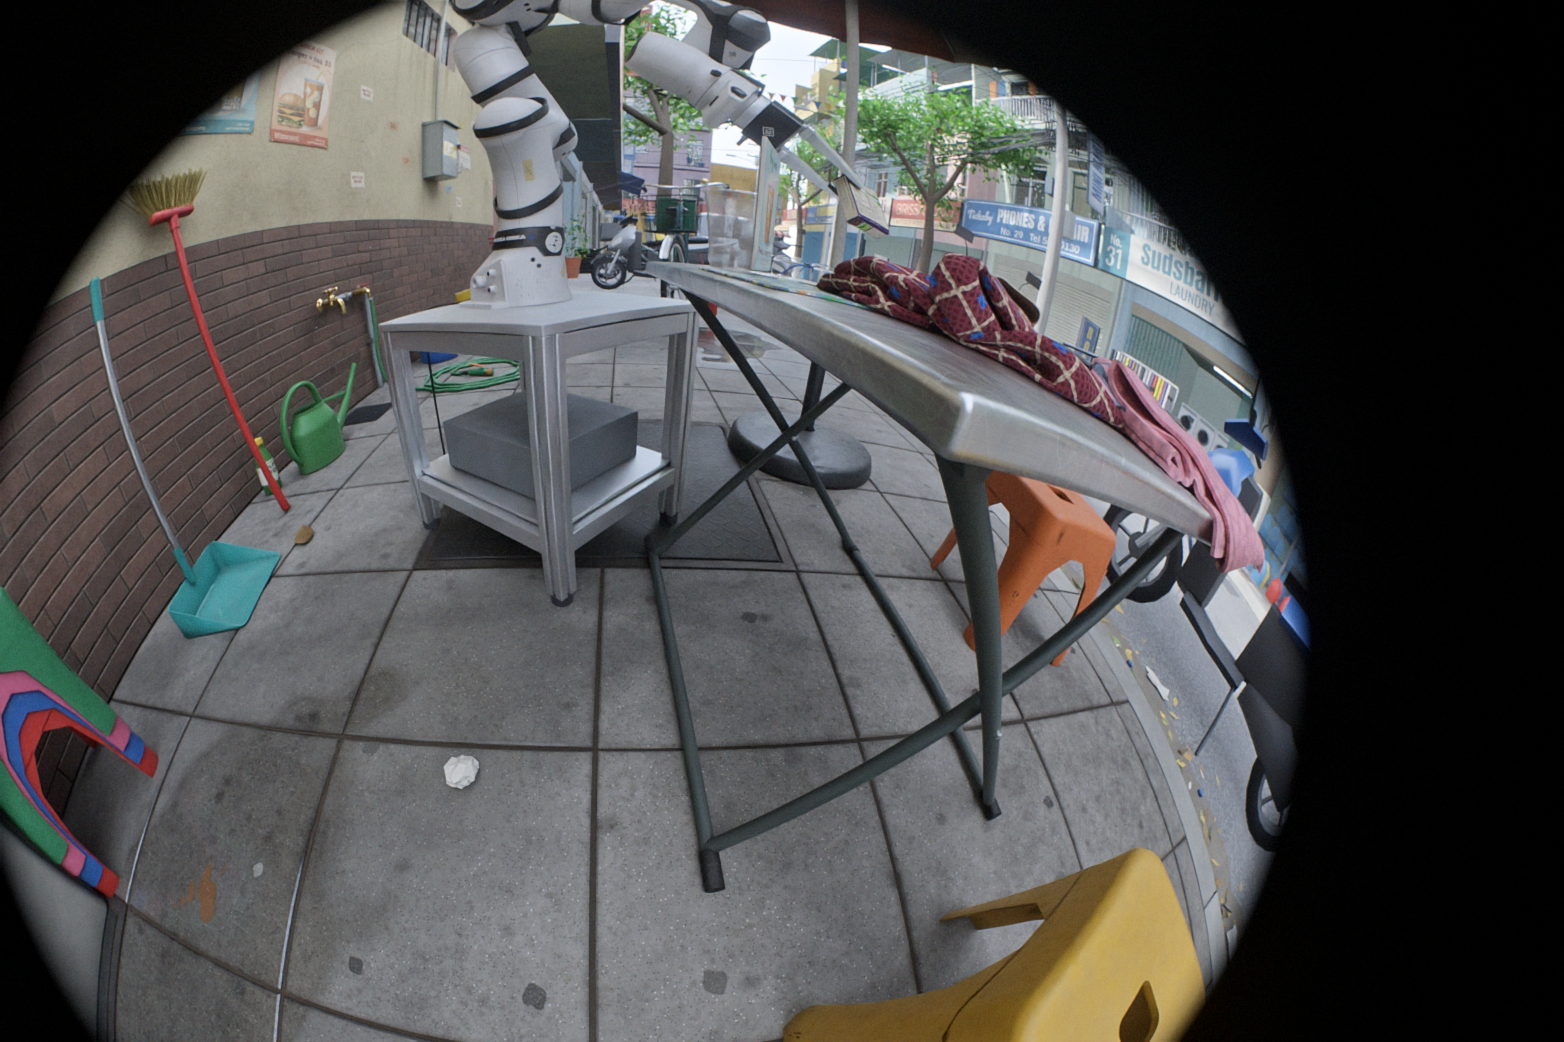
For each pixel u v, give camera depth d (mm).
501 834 543
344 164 970
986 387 103
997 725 327
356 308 1522
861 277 271
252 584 851
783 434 746
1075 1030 114
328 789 556
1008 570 692
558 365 534
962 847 523
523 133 381
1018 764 611
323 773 573
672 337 738
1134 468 100
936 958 419
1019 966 193
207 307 692
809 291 261
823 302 221
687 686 719
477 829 545
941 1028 194
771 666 751
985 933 428
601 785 599
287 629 763
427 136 1416
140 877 371
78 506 445
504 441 746
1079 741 631
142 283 403
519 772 606
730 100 281
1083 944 155
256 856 464
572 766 617
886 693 717
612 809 576
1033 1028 128
